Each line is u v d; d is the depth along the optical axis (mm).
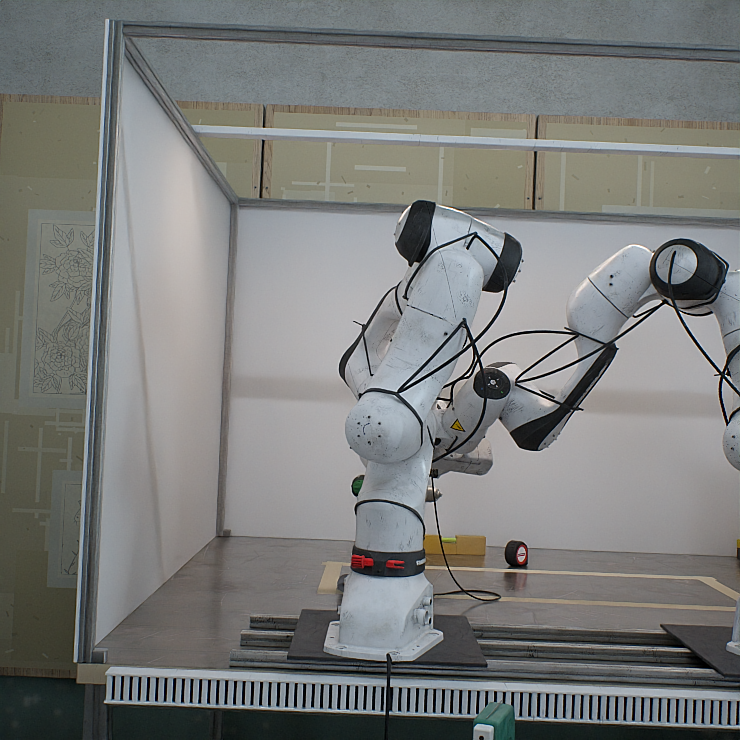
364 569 1425
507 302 2600
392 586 1399
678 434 2592
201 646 1455
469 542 2429
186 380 2060
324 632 1471
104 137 1363
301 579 2013
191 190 2027
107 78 1365
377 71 2742
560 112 2735
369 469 1513
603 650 1470
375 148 2678
